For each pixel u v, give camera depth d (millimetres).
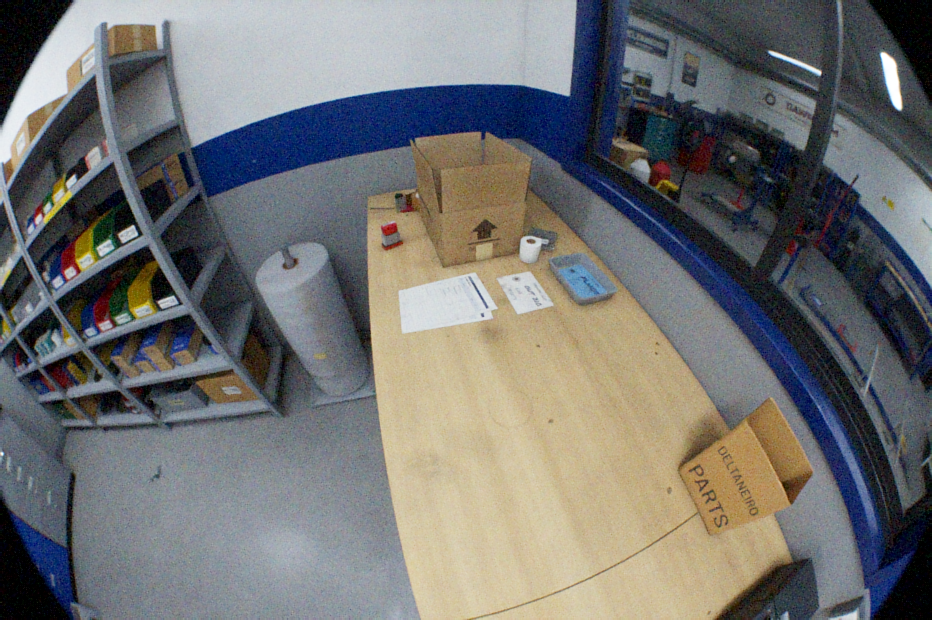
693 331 582
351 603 819
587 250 923
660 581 303
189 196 816
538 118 1023
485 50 919
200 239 1062
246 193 1028
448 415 545
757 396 414
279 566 879
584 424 526
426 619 293
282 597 772
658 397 555
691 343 592
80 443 882
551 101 903
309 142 993
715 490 344
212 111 736
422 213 1004
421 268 851
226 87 700
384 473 1267
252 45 632
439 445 503
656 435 496
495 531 398
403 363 626
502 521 409
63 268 446
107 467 888
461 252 835
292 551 945
